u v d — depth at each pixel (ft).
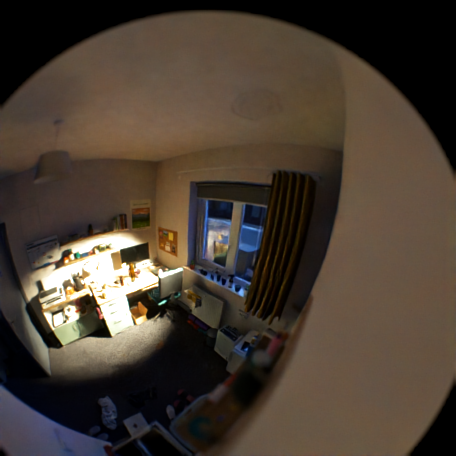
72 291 5.839
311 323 1.167
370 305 0.244
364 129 0.302
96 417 3.410
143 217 8.345
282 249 4.007
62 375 4.345
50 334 5.748
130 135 3.274
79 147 3.036
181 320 8.949
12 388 2.137
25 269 4.100
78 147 3.004
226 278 7.523
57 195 4.326
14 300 3.264
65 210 4.933
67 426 2.517
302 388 0.433
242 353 5.360
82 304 7.015
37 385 3.241
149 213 8.526
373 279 0.269
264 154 3.895
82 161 4.469
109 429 3.182
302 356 0.802
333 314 0.579
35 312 4.892
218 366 6.443
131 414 3.990
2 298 2.342
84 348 6.041
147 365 6.084
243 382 1.339
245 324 6.825
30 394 2.643
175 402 4.709
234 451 0.509
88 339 6.595
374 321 0.198
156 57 0.525
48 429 0.874
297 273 4.601
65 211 4.952
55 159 1.562
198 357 6.817
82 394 4.016
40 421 0.840
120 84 0.938
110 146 3.829
